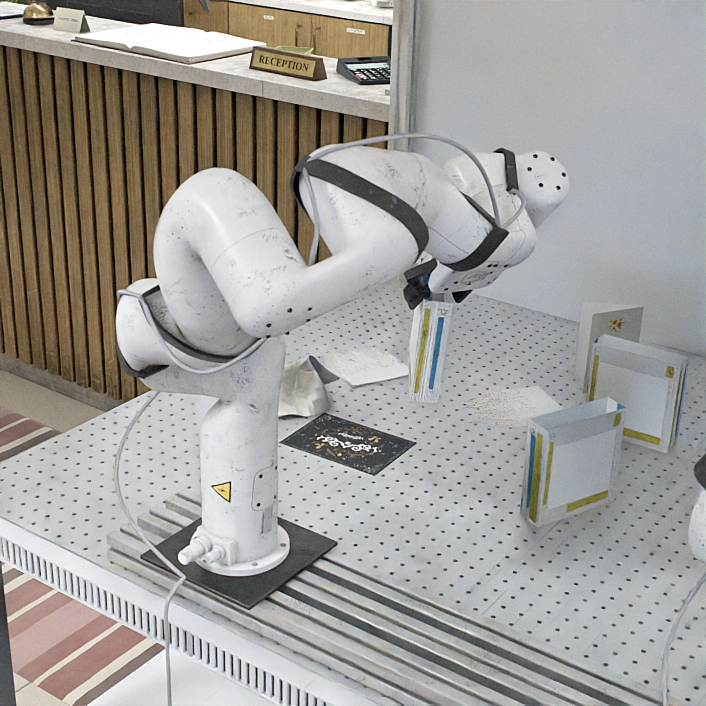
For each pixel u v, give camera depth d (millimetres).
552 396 2108
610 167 2263
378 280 1184
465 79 2380
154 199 3152
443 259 1343
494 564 1641
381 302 2476
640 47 2157
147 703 2157
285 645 1469
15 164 3454
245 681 1468
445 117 2434
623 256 2306
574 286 2387
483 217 1383
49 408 3666
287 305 1137
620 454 1928
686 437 1986
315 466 1867
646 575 1628
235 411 1443
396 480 1837
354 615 1465
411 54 2400
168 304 1242
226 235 1152
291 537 1603
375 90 2691
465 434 1974
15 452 3407
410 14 2361
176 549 1570
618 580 1616
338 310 2432
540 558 1657
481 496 1800
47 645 2650
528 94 2312
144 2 3400
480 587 1593
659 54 2141
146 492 1784
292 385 2040
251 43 3073
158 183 3128
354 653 1403
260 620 1490
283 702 1439
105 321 3424
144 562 1591
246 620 1497
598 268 2344
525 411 2045
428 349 1658
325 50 5046
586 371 2106
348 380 2133
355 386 2121
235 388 1431
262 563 1529
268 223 1162
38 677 2554
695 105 2133
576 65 2237
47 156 3345
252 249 1144
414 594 1507
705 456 1143
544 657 1403
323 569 1552
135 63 2976
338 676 1424
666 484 1847
